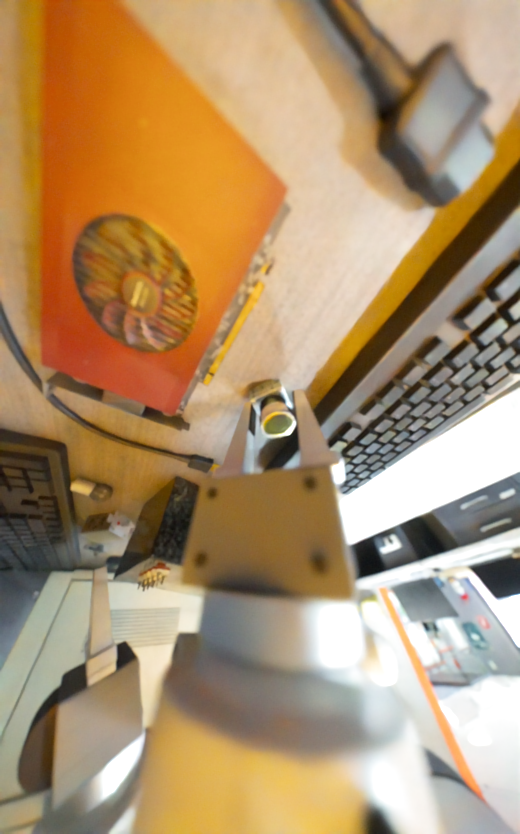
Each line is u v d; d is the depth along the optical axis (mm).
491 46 75
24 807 271
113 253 104
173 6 65
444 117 76
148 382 143
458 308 123
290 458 212
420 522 1724
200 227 93
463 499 1244
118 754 140
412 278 129
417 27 71
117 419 187
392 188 100
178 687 59
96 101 67
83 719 139
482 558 1237
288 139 87
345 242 114
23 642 366
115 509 301
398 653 1552
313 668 55
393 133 80
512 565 1193
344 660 58
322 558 67
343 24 65
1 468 189
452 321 128
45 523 277
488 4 69
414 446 221
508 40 74
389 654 510
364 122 86
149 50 62
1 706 314
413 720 1365
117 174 79
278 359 161
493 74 79
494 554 1178
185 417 193
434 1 68
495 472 554
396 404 172
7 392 158
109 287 109
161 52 63
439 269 118
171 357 133
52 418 179
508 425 409
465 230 110
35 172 87
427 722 1306
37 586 586
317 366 168
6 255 104
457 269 110
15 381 152
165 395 152
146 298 111
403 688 1463
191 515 232
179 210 88
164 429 201
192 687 60
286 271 122
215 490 103
